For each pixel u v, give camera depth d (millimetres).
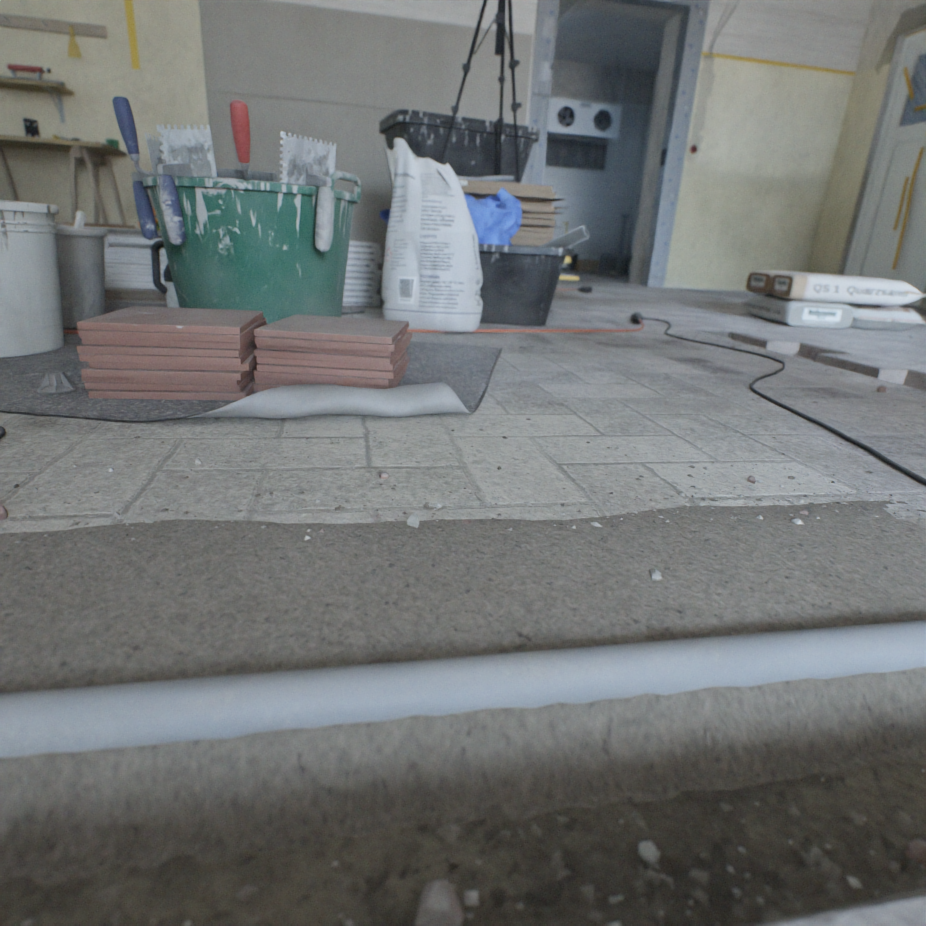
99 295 1641
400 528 592
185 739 367
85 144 3885
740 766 419
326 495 659
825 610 517
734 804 396
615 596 513
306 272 1300
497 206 2404
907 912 266
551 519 632
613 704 420
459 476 735
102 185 4418
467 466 770
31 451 735
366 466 750
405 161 1793
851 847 371
